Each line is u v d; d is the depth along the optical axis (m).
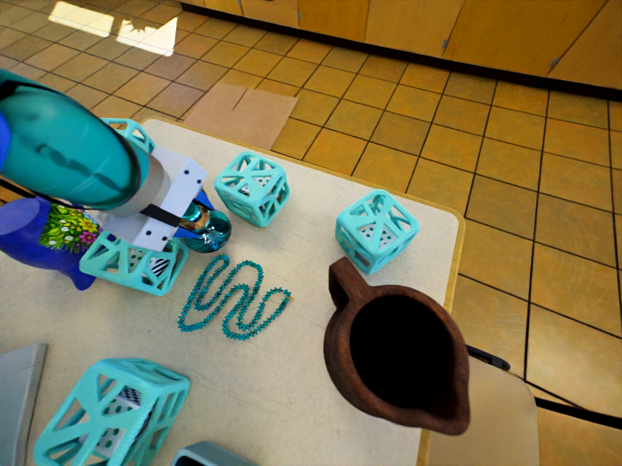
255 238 0.463
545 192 1.357
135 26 2.357
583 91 1.681
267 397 0.347
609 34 1.389
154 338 0.388
